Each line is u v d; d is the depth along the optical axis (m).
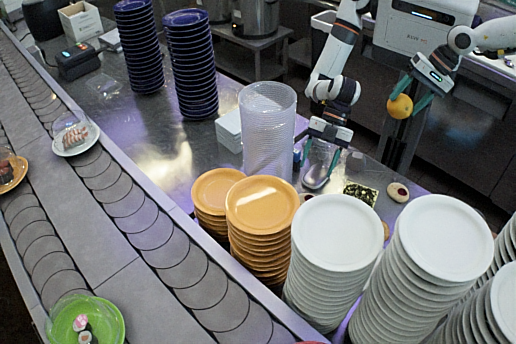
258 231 0.641
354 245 0.532
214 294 0.643
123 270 0.679
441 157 2.009
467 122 1.757
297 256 0.556
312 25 2.243
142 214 0.785
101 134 0.994
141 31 1.328
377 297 0.554
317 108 2.672
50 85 1.233
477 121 1.705
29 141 0.994
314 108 2.697
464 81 1.687
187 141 1.204
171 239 0.735
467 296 0.610
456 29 0.663
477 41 0.646
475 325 0.427
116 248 0.717
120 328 0.567
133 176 0.866
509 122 1.558
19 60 1.450
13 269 0.676
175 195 1.033
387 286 0.528
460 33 0.656
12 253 0.706
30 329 0.890
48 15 1.955
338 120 0.840
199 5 2.770
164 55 1.630
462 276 0.406
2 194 0.844
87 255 0.705
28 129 1.040
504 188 1.755
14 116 1.102
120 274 0.672
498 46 0.635
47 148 0.964
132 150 1.185
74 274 0.676
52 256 0.707
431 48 0.947
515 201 1.731
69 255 0.720
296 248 0.545
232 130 1.102
